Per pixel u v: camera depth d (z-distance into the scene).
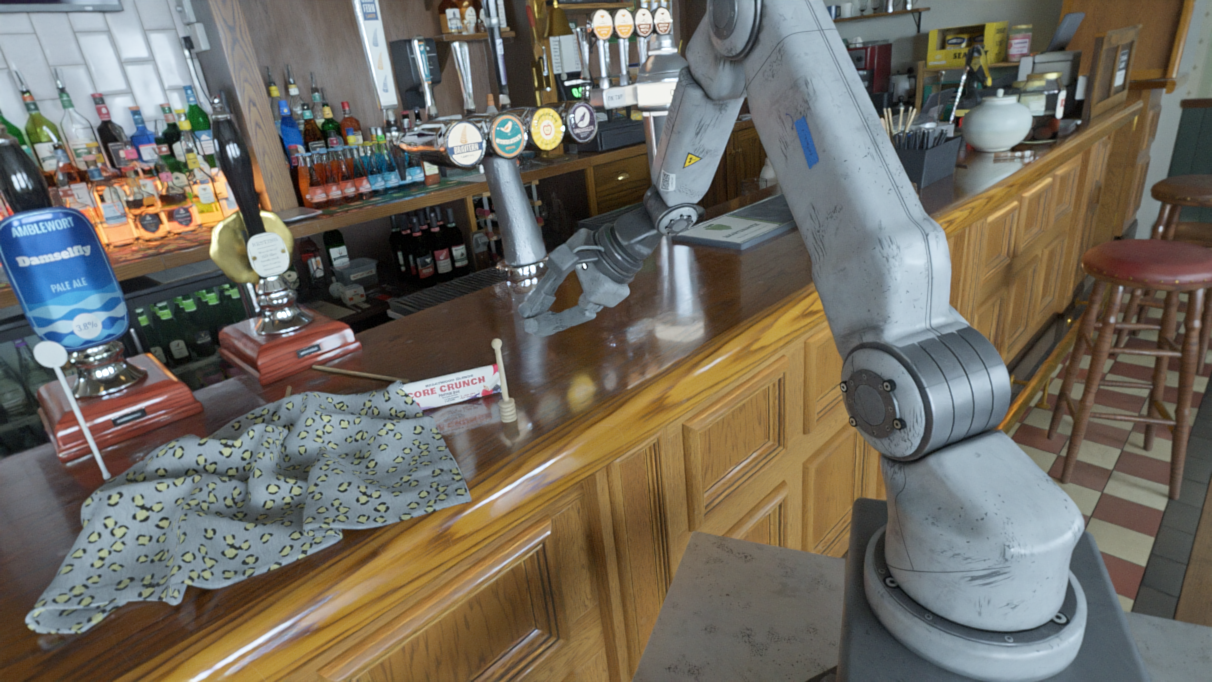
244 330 1.089
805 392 1.405
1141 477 2.173
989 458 0.392
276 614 0.566
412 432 0.804
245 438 0.756
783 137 0.462
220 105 0.959
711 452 1.213
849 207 0.416
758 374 1.245
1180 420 1.985
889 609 0.411
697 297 1.182
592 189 3.289
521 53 3.271
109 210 2.172
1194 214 4.089
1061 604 0.389
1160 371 2.161
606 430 0.813
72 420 0.850
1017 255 2.369
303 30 2.740
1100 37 2.517
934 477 0.391
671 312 1.126
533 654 0.936
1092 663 0.386
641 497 1.028
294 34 2.719
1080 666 0.385
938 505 0.390
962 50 4.331
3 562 0.668
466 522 0.682
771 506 1.365
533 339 1.074
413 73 2.953
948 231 1.540
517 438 0.789
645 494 1.034
